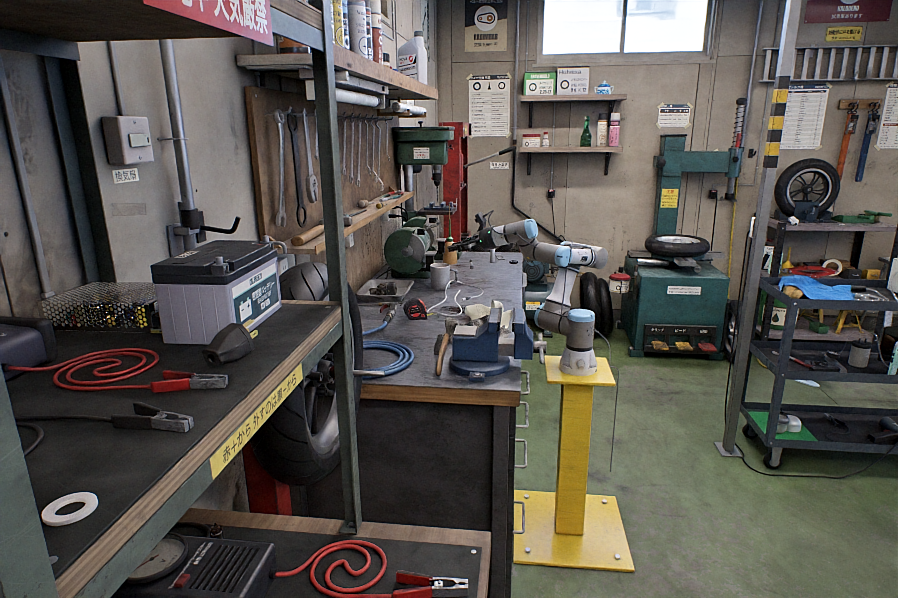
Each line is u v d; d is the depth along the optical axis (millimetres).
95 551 340
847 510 2257
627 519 2217
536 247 1838
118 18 604
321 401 1309
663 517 2226
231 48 1241
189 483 436
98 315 683
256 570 746
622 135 4091
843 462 2579
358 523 906
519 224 1818
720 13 3795
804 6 3725
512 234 1826
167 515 409
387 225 2730
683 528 2164
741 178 4070
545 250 1808
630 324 3907
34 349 579
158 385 527
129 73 923
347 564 825
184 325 643
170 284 631
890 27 3697
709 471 2521
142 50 953
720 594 1857
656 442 2757
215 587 718
